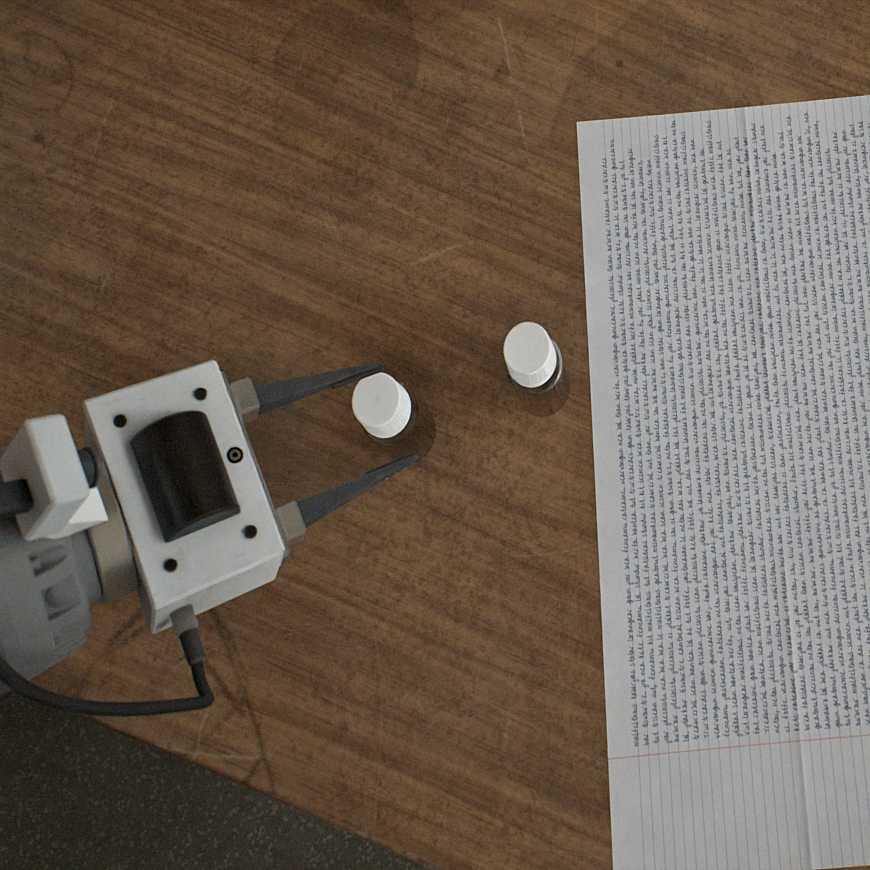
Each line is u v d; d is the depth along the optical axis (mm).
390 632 772
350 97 861
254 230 837
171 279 829
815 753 752
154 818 1568
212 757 756
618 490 792
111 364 815
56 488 507
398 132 854
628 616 772
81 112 858
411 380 811
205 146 852
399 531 787
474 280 828
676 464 795
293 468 798
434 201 842
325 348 817
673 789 747
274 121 857
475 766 752
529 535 785
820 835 741
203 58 868
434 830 744
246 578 622
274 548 615
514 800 747
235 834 1562
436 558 783
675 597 775
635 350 814
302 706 762
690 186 843
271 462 799
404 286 827
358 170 847
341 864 1551
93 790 1577
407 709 760
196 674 599
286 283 828
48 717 1599
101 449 599
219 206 842
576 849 740
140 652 771
